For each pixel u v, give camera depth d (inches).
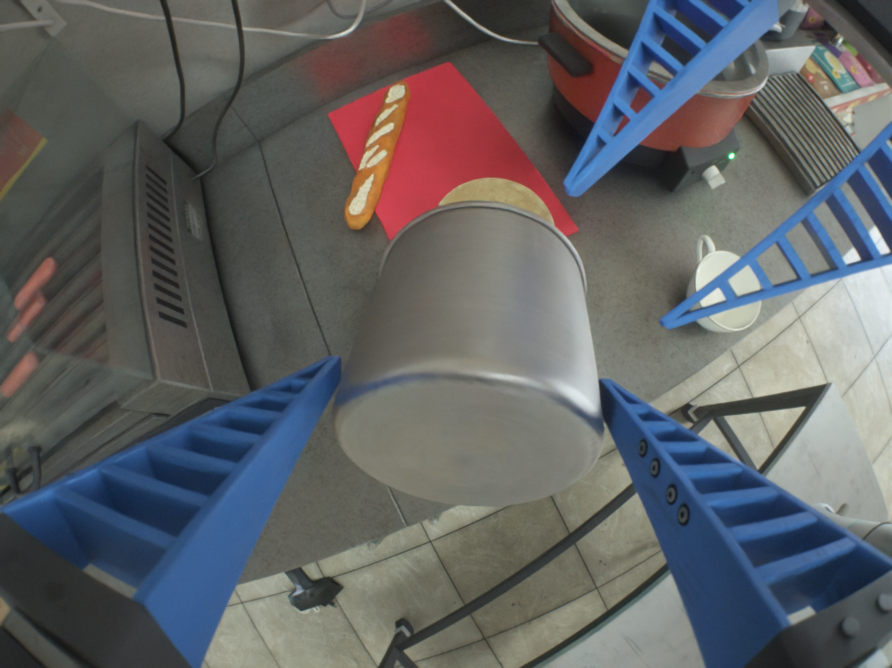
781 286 3.38
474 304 4.36
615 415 4.45
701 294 4.06
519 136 20.17
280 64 17.78
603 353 17.32
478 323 4.16
